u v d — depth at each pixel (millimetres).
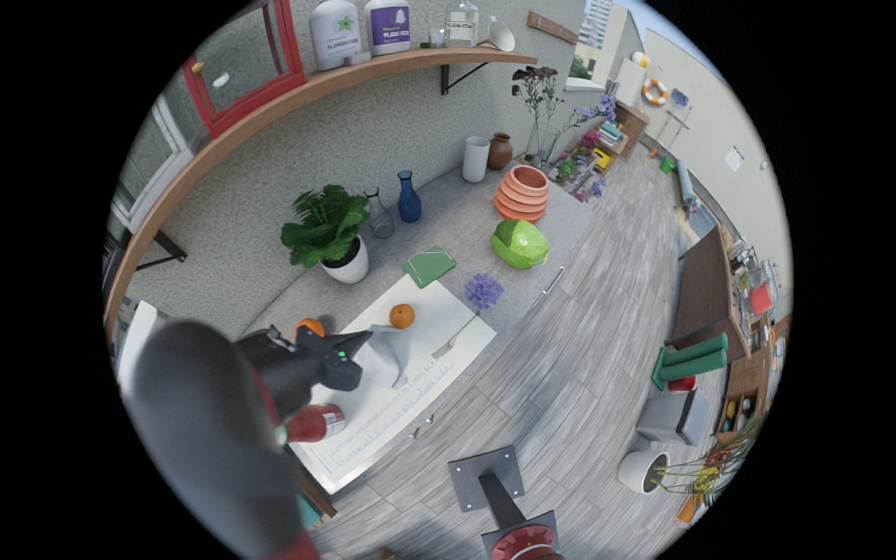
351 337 320
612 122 1890
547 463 950
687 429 536
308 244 370
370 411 422
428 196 699
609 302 1417
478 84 518
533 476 916
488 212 674
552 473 915
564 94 901
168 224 164
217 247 298
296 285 548
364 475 903
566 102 995
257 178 298
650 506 586
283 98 131
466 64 425
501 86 582
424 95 444
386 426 409
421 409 430
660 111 2182
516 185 553
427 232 632
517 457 981
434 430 1059
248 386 64
